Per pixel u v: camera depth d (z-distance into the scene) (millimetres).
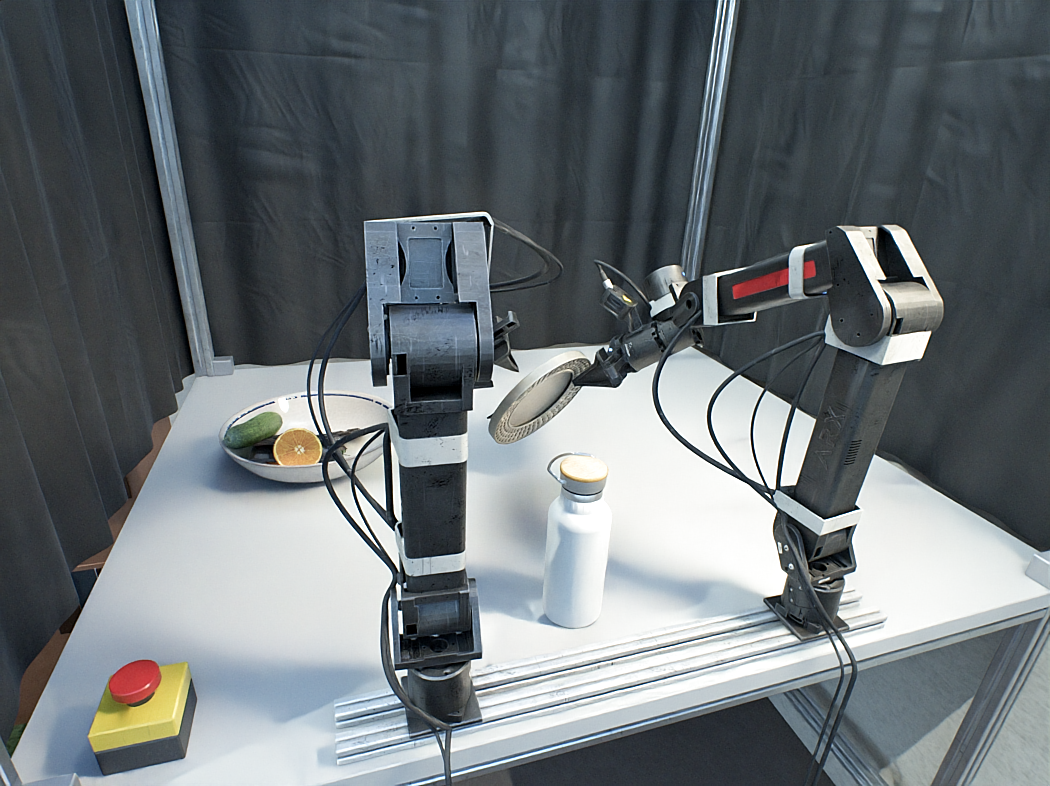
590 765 1423
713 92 1478
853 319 563
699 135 1544
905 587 804
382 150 1361
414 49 1296
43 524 655
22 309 664
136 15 1093
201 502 923
